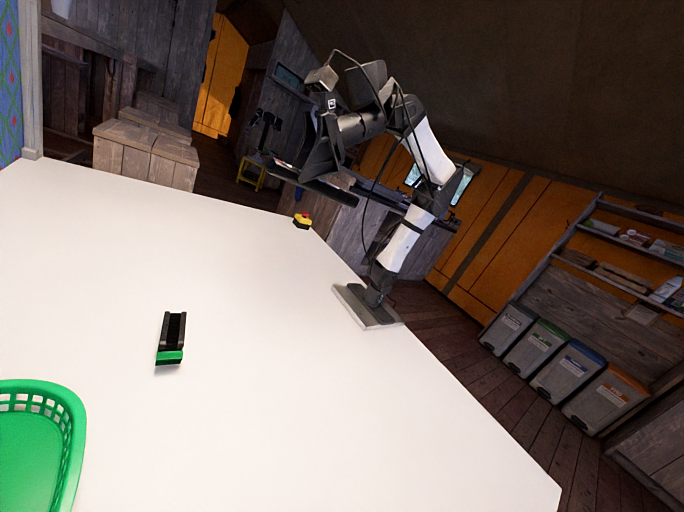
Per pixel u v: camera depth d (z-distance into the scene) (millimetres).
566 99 2016
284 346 499
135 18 3392
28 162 671
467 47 2210
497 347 2569
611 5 1407
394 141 4605
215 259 660
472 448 483
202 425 320
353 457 368
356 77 413
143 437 284
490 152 3225
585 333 2380
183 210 827
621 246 2214
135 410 303
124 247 546
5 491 213
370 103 446
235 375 399
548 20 1670
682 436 1622
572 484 1472
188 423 315
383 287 714
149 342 384
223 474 287
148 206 749
